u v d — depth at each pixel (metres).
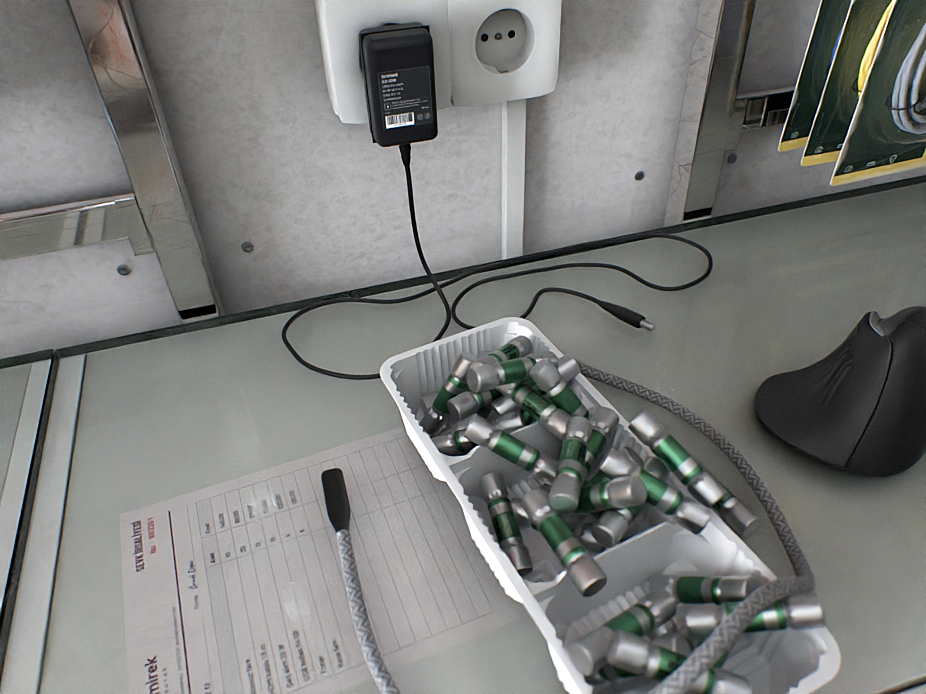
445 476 0.367
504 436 0.373
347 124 0.523
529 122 0.565
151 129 0.457
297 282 0.591
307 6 0.468
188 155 0.503
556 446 0.409
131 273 0.544
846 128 0.576
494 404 0.407
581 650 0.283
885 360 0.393
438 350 0.446
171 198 0.487
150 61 0.461
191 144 0.499
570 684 0.309
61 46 0.441
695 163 0.599
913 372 0.391
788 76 0.610
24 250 0.487
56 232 0.486
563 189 0.612
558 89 0.555
